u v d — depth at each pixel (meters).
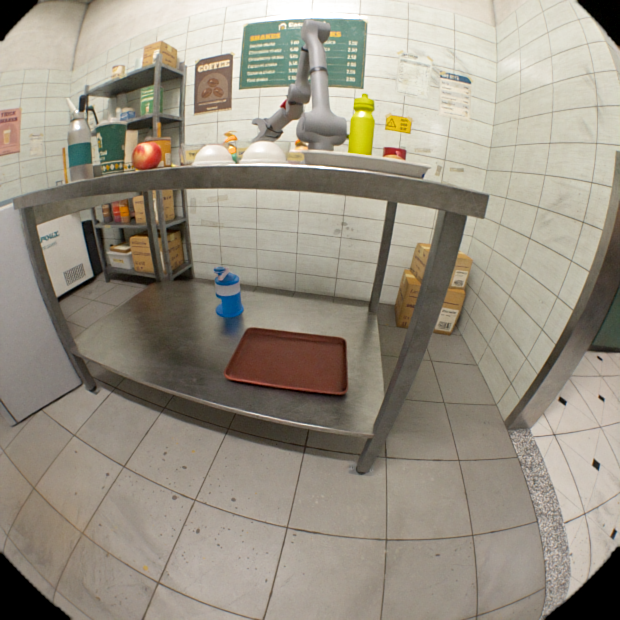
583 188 0.547
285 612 0.346
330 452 0.822
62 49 0.969
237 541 0.522
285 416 0.670
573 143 0.550
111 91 1.233
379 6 0.925
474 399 1.034
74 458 0.607
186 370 0.787
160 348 0.866
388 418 0.583
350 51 1.117
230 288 1.043
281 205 1.647
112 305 1.553
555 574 0.228
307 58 0.599
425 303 0.430
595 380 1.035
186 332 0.969
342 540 0.545
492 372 1.091
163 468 0.687
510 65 0.814
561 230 0.692
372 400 0.735
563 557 0.274
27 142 1.148
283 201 1.632
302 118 0.518
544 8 0.312
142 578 0.346
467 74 1.035
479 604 0.277
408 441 0.860
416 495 0.663
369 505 0.645
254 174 0.362
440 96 1.148
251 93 1.326
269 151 0.399
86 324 1.322
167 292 1.251
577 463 0.606
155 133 1.235
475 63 0.983
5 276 0.534
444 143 1.279
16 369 0.610
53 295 0.684
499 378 1.019
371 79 1.185
